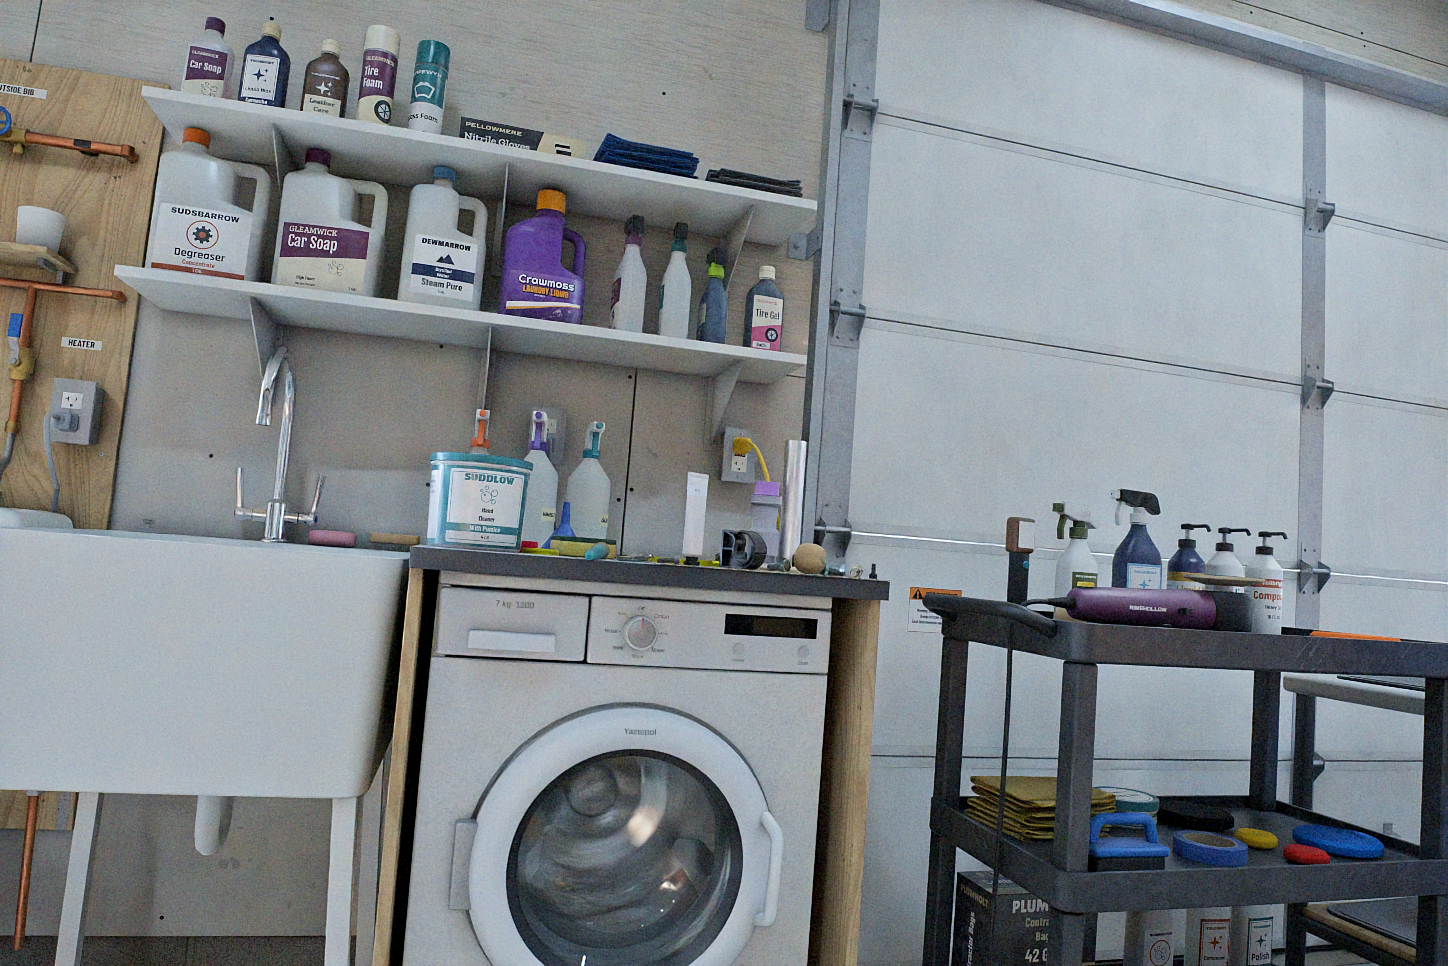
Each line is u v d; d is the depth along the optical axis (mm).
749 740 1427
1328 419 2448
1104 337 2279
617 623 1383
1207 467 2334
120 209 1765
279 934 1771
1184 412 2327
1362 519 2457
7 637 1180
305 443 1842
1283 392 2413
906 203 2161
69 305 1731
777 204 1873
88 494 1720
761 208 1901
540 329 1727
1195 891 1339
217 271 1655
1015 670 2157
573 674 1365
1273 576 1810
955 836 1582
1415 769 2452
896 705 2075
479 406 1929
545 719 1351
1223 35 2400
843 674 1512
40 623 1190
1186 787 2259
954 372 2165
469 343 1894
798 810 1440
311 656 1275
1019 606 1370
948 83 2212
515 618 1345
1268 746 1846
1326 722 2383
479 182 1871
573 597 1369
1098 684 2212
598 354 1909
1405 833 2432
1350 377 2477
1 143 1717
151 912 1716
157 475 1768
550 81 2016
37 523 1539
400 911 1492
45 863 1676
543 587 1360
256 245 1692
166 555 1230
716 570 1358
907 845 2060
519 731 1340
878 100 2116
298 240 1696
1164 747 2249
